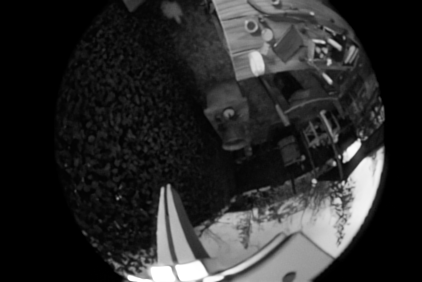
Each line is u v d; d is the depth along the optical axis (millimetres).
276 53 273
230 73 1212
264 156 3442
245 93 1541
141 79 543
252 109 1903
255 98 1651
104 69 211
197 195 890
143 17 360
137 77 483
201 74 1177
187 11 482
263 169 3153
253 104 1781
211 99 1193
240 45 263
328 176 1709
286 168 2858
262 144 3704
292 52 252
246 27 197
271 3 109
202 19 591
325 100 1655
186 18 546
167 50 807
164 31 605
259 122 2340
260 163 3306
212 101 1171
